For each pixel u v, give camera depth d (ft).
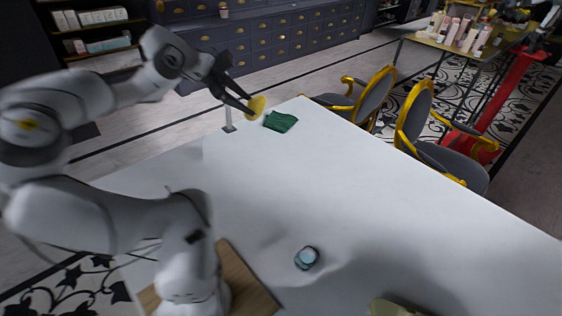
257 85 12.248
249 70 12.956
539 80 14.103
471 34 6.321
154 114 10.157
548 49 15.409
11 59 6.796
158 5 9.445
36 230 1.419
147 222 1.705
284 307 2.706
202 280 1.661
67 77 1.784
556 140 10.116
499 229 3.528
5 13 6.327
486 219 3.639
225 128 4.824
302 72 13.487
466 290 2.917
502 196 7.874
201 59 2.646
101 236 1.539
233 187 3.853
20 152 1.333
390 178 4.135
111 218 1.565
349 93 8.674
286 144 4.631
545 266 3.169
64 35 9.102
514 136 10.183
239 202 3.659
